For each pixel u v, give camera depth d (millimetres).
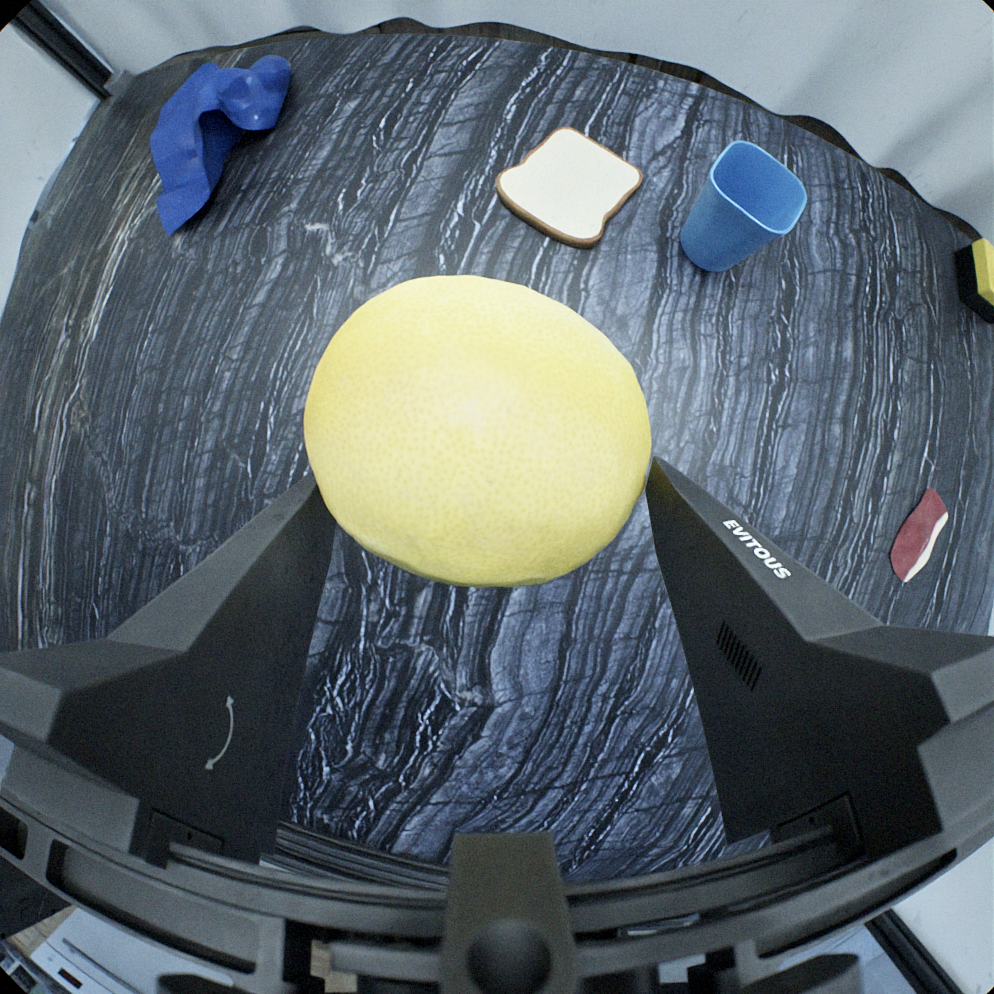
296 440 337
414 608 342
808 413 335
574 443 71
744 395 335
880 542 340
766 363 333
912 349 332
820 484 338
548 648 343
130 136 321
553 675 344
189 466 338
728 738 74
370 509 72
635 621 342
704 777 349
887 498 338
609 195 316
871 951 806
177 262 329
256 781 66
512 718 346
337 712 346
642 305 332
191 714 51
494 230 330
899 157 297
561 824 350
